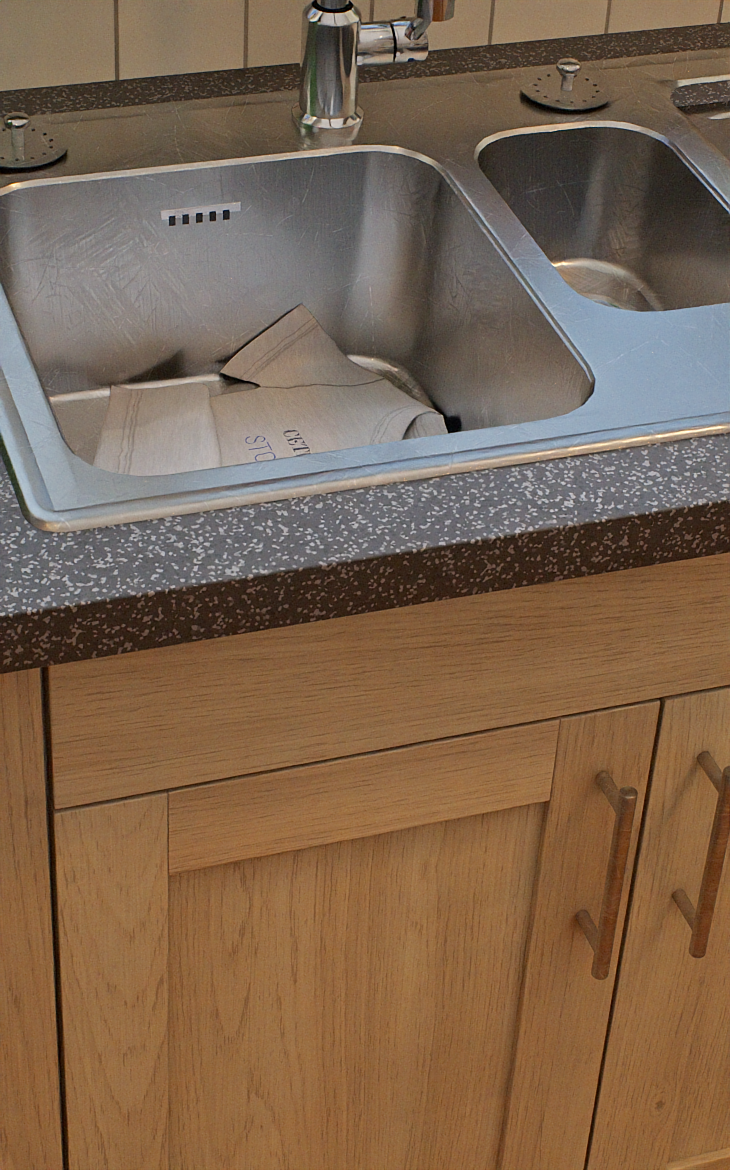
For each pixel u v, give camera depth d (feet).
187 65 5.766
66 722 4.401
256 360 5.704
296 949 5.034
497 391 5.238
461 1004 5.330
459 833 4.983
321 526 4.295
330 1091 5.363
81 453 5.414
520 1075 5.518
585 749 4.915
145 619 4.142
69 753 4.450
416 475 4.433
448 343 5.496
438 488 4.413
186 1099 5.213
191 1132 5.288
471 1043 5.427
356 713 4.634
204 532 4.260
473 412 5.388
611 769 4.979
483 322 5.277
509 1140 5.659
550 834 5.040
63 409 5.556
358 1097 5.410
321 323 5.723
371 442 5.499
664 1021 5.576
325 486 4.380
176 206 5.424
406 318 5.697
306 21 5.421
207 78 5.762
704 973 5.516
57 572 4.141
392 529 4.300
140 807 4.595
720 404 4.687
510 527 4.325
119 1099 5.098
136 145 5.441
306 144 5.492
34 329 5.467
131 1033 4.983
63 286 5.439
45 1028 4.886
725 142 5.667
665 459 4.533
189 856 4.722
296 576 4.197
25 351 4.703
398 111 5.657
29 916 4.675
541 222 5.764
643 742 4.961
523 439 4.547
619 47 6.040
